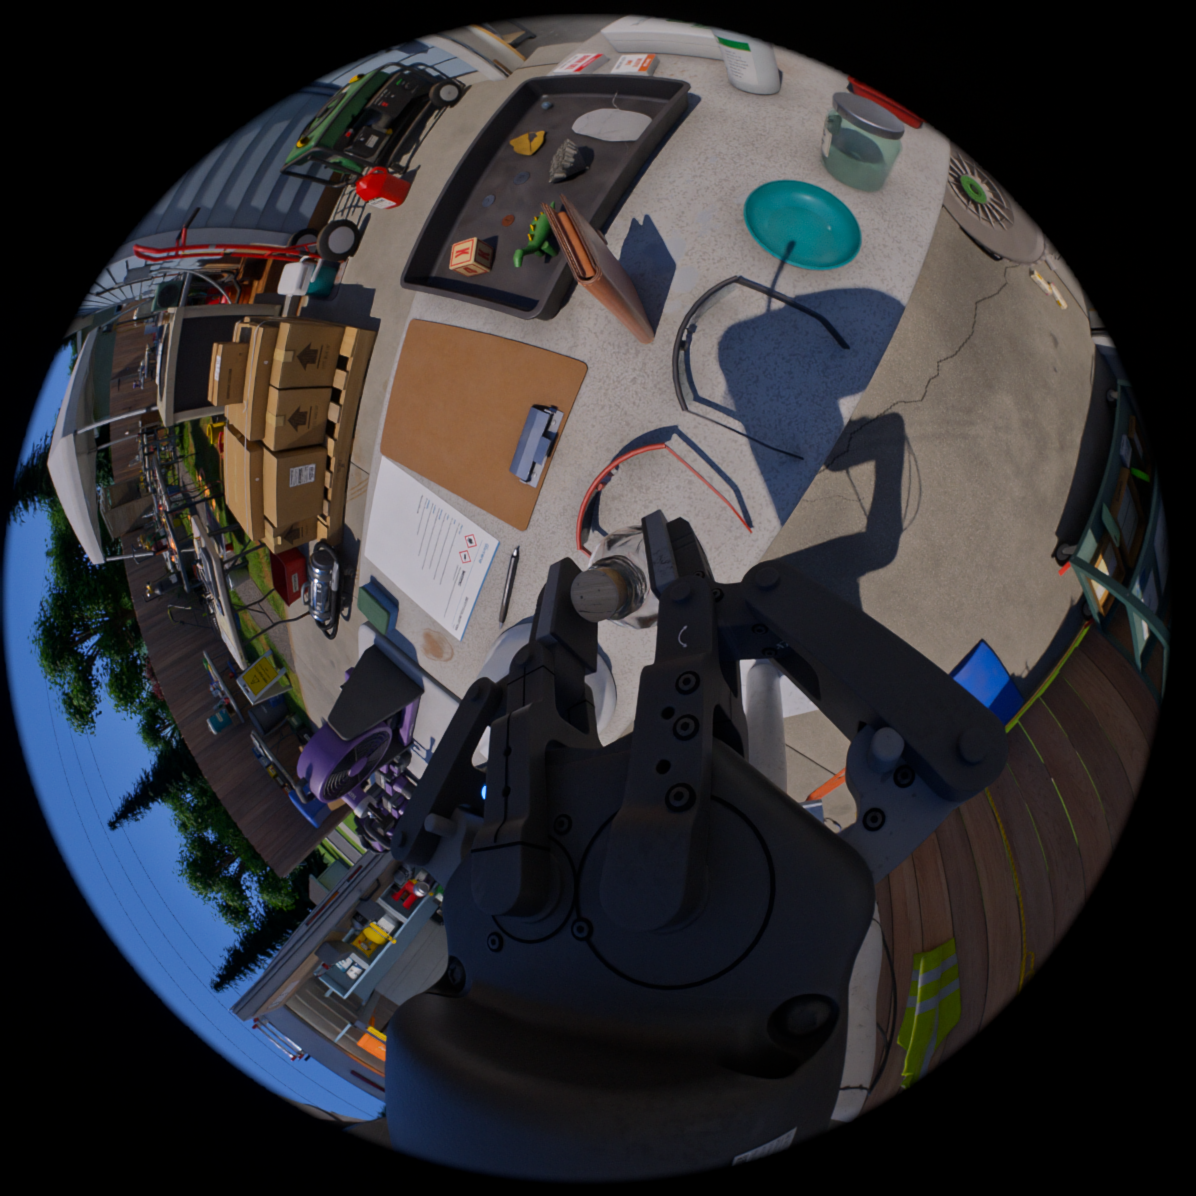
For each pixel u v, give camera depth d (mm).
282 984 599
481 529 497
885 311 207
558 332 349
